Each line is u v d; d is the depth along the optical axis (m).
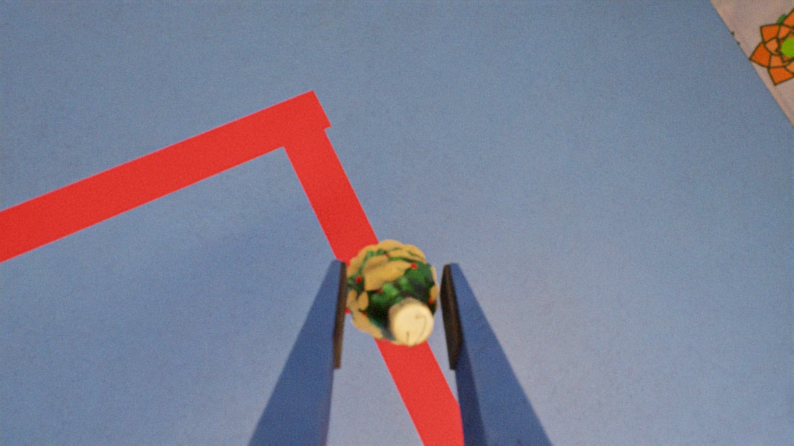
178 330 0.355
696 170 0.448
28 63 0.385
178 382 0.348
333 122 0.409
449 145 0.419
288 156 0.397
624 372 0.395
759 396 0.406
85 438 0.332
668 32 0.479
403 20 0.441
